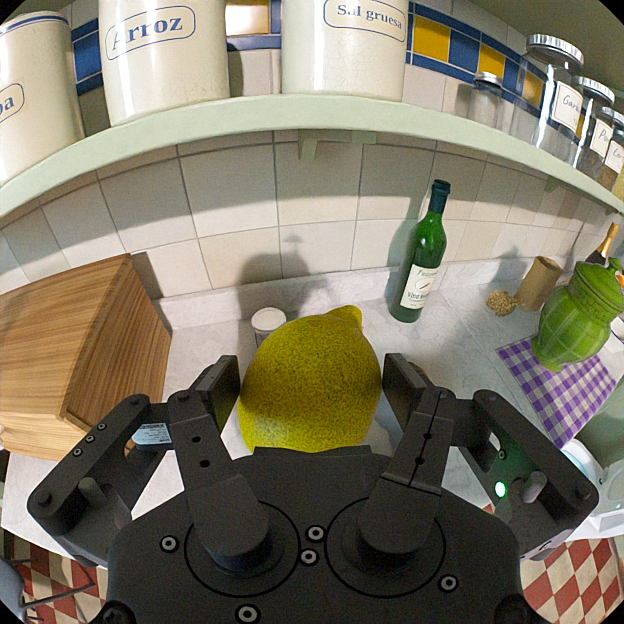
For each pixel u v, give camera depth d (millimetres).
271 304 522
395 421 343
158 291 465
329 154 360
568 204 515
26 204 241
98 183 286
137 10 59
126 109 113
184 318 493
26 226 265
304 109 114
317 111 116
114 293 290
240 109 107
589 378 383
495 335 499
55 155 83
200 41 101
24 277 325
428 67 261
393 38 110
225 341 489
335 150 357
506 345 476
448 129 132
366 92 140
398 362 108
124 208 331
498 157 394
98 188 291
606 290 254
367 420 109
